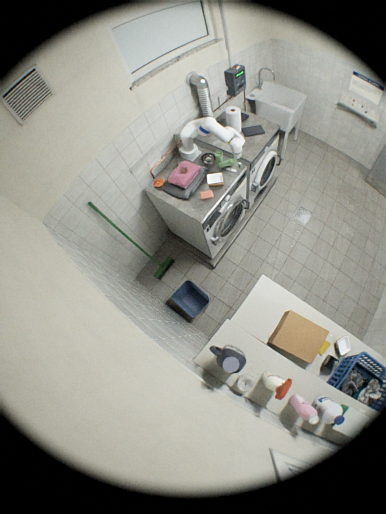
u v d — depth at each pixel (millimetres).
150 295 2114
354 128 2130
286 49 1775
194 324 2256
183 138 1575
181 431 334
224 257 2449
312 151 2731
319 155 2688
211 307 2288
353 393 956
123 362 492
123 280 1742
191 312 2198
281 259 2318
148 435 268
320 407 619
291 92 2159
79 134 1069
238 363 628
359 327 1856
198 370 824
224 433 406
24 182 941
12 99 595
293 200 2527
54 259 814
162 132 1603
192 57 1278
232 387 824
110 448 189
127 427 260
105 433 215
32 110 726
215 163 1720
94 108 1033
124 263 2214
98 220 1605
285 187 2606
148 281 2513
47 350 305
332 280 2116
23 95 630
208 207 1590
